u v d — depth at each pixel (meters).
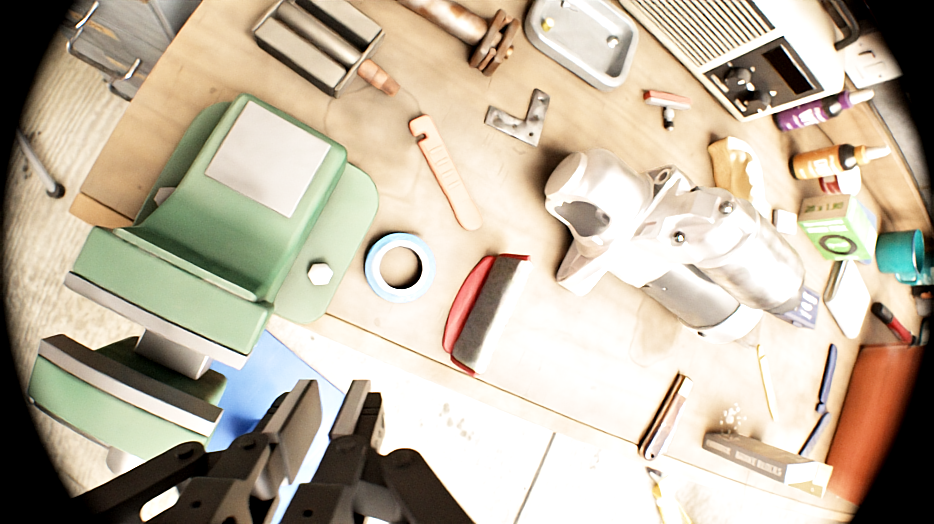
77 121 0.972
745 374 0.519
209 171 0.245
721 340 0.420
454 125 0.391
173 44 0.309
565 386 0.422
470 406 1.330
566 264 0.423
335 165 0.278
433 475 0.108
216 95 0.321
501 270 0.373
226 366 1.081
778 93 0.445
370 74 0.347
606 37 0.454
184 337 0.194
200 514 0.085
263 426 0.135
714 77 0.477
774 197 0.554
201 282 0.198
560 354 0.421
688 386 0.463
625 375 0.449
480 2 0.406
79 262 0.178
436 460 1.284
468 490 1.316
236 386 1.087
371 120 0.364
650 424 0.459
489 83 0.405
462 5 0.399
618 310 0.448
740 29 0.403
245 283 0.217
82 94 0.976
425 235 0.377
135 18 0.352
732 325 0.400
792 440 0.558
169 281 0.193
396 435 1.245
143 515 0.985
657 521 1.589
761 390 0.531
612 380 0.442
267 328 1.134
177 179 0.296
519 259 0.356
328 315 0.346
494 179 0.403
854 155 0.482
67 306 0.953
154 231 0.214
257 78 0.332
